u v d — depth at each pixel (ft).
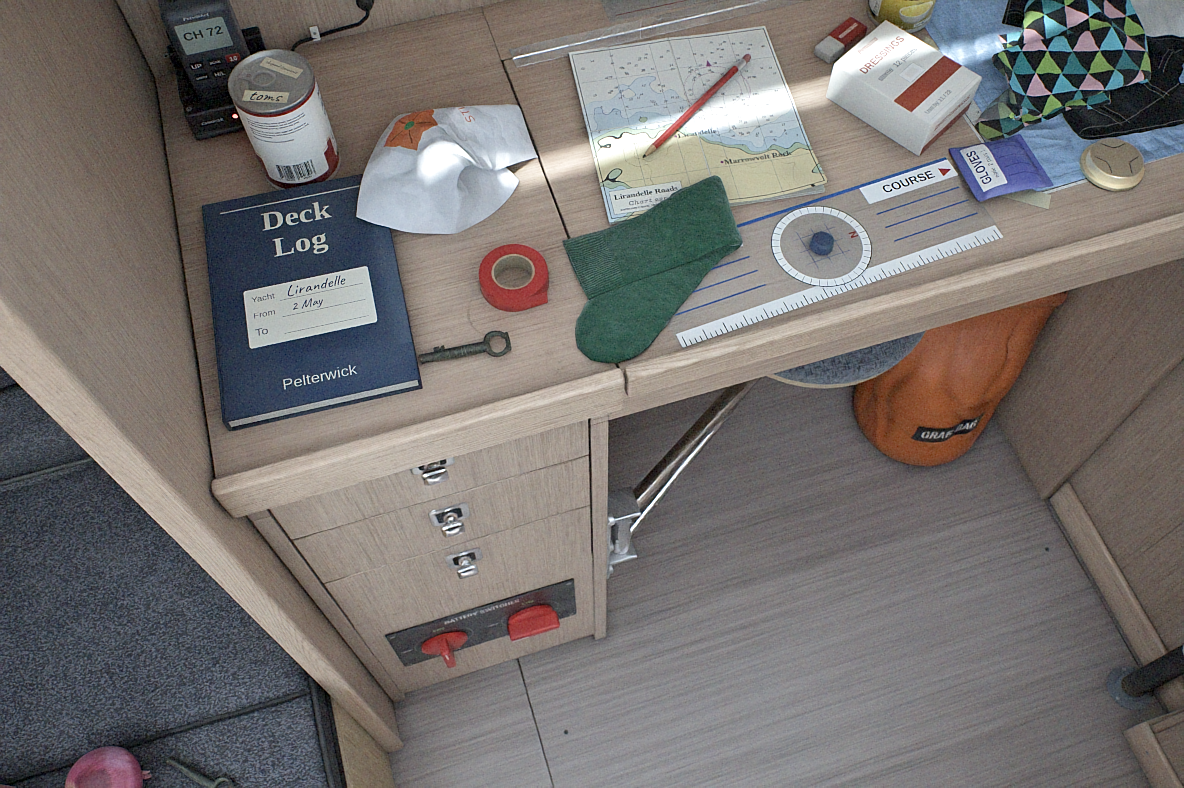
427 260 3.138
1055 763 5.056
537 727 5.207
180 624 3.864
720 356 2.911
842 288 3.072
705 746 5.101
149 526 4.057
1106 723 5.146
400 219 3.121
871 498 5.734
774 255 3.122
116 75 2.980
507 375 2.943
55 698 3.727
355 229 3.122
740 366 3.005
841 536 5.627
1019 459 5.836
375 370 2.885
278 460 2.818
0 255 1.754
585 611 4.902
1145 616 5.173
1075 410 5.189
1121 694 5.188
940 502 5.721
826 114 3.417
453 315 3.042
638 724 5.153
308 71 3.041
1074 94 3.367
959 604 5.442
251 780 3.611
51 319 1.911
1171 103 3.401
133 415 2.246
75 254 2.156
